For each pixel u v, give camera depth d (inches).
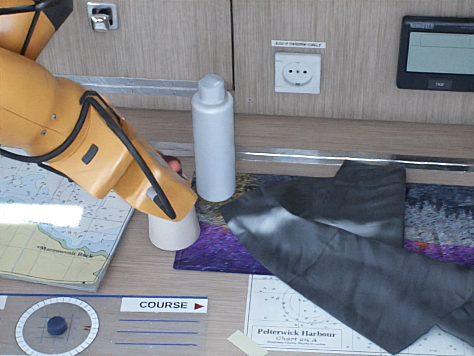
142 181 42.86
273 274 48.41
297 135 56.12
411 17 52.17
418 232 50.30
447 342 45.23
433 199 52.04
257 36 54.31
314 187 52.74
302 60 54.58
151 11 53.98
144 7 53.87
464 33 52.11
